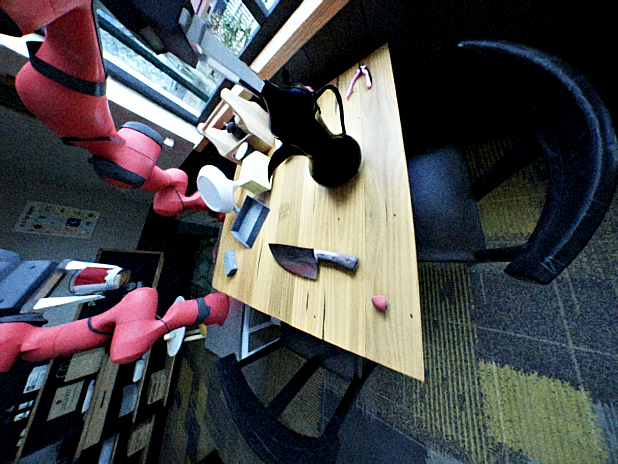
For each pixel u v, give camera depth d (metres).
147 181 0.547
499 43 0.239
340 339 0.291
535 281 0.170
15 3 0.134
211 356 1.835
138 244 2.412
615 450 0.385
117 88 0.707
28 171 1.519
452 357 0.648
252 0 0.454
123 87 0.725
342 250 0.337
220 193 0.551
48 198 1.781
